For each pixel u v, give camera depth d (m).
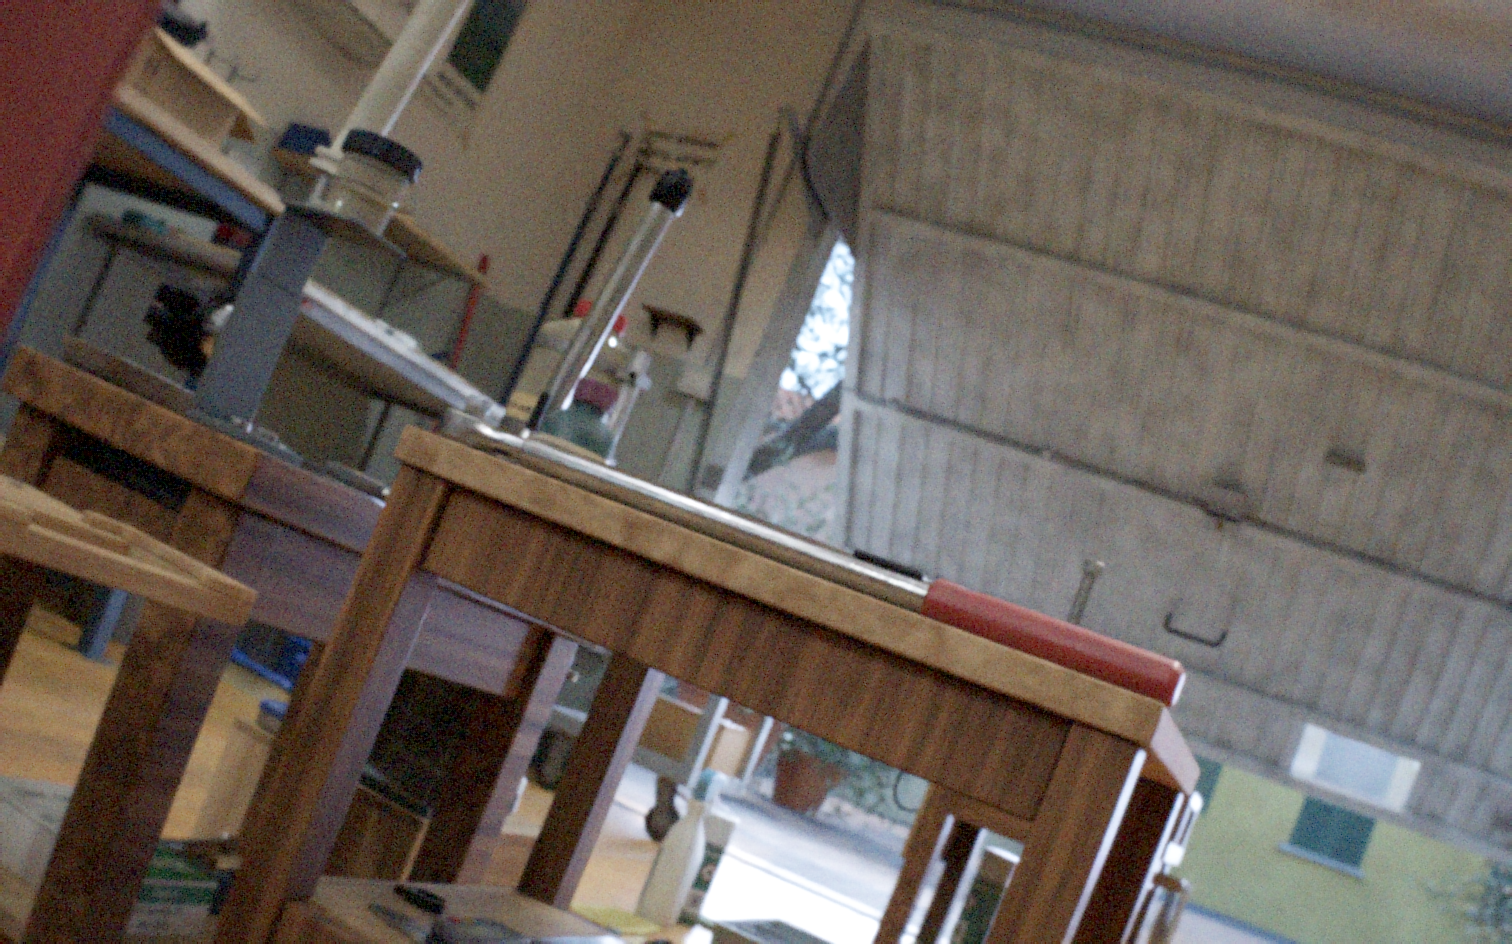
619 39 4.637
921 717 0.625
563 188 4.557
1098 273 4.030
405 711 1.244
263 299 0.828
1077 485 4.415
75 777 1.680
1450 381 3.625
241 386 0.833
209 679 0.804
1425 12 3.309
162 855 0.922
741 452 4.162
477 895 0.906
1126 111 3.802
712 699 3.506
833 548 0.675
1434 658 4.035
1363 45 3.583
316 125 3.583
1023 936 0.579
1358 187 3.562
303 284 0.854
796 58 4.405
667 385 4.246
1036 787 0.600
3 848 0.861
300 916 0.698
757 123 4.386
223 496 0.780
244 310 0.817
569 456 0.731
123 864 0.776
